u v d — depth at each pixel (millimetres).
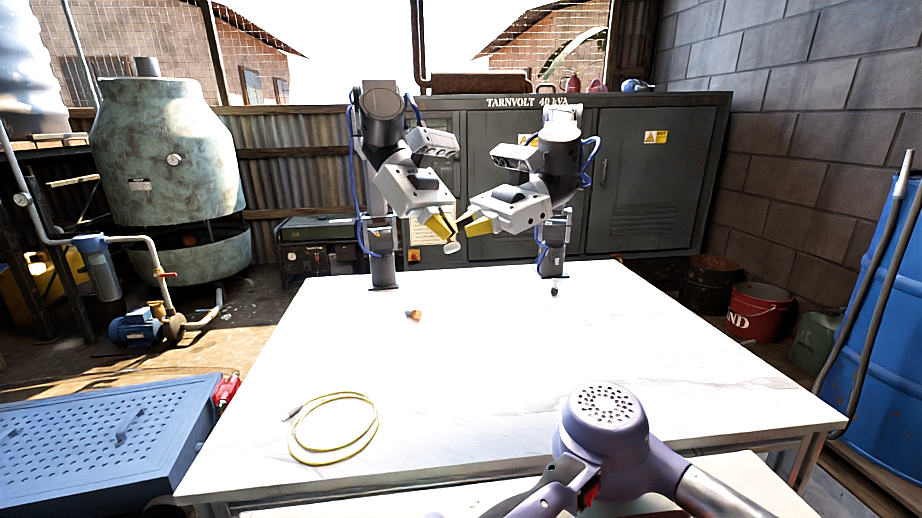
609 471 313
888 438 1198
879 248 1193
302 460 494
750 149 2338
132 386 1568
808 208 2022
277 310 2569
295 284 2969
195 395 1517
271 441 528
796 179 2071
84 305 2173
